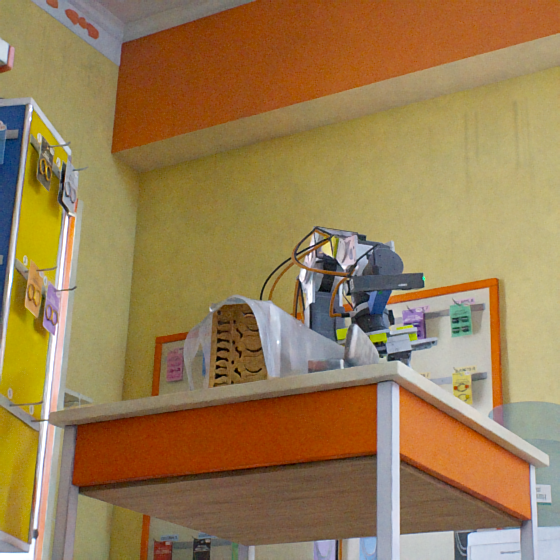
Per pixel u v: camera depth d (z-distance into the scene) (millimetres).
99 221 5411
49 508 4168
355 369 1899
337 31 5118
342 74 5029
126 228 5568
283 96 5151
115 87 5675
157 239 5536
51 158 2765
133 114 5571
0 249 2600
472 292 4622
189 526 2398
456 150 4882
